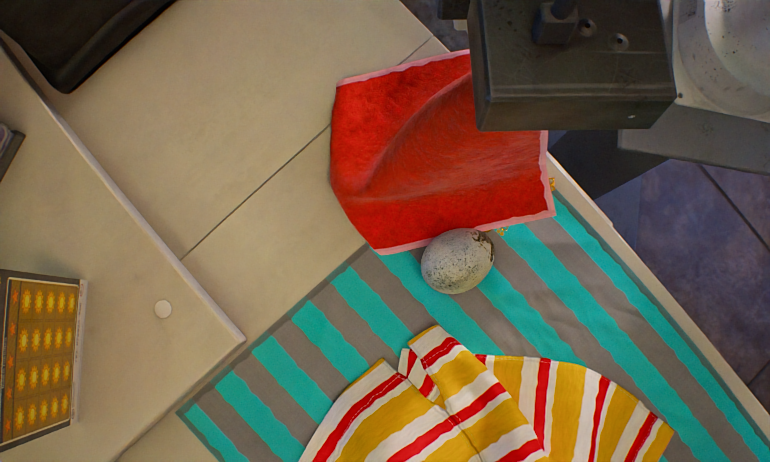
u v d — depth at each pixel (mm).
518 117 280
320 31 592
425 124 479
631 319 572
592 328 572
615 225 1595
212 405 565
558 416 549
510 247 577
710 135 696
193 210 579
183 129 584
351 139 573
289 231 578
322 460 558
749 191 1616
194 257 576
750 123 697
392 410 546
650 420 562
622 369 569
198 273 575
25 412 429
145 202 579
